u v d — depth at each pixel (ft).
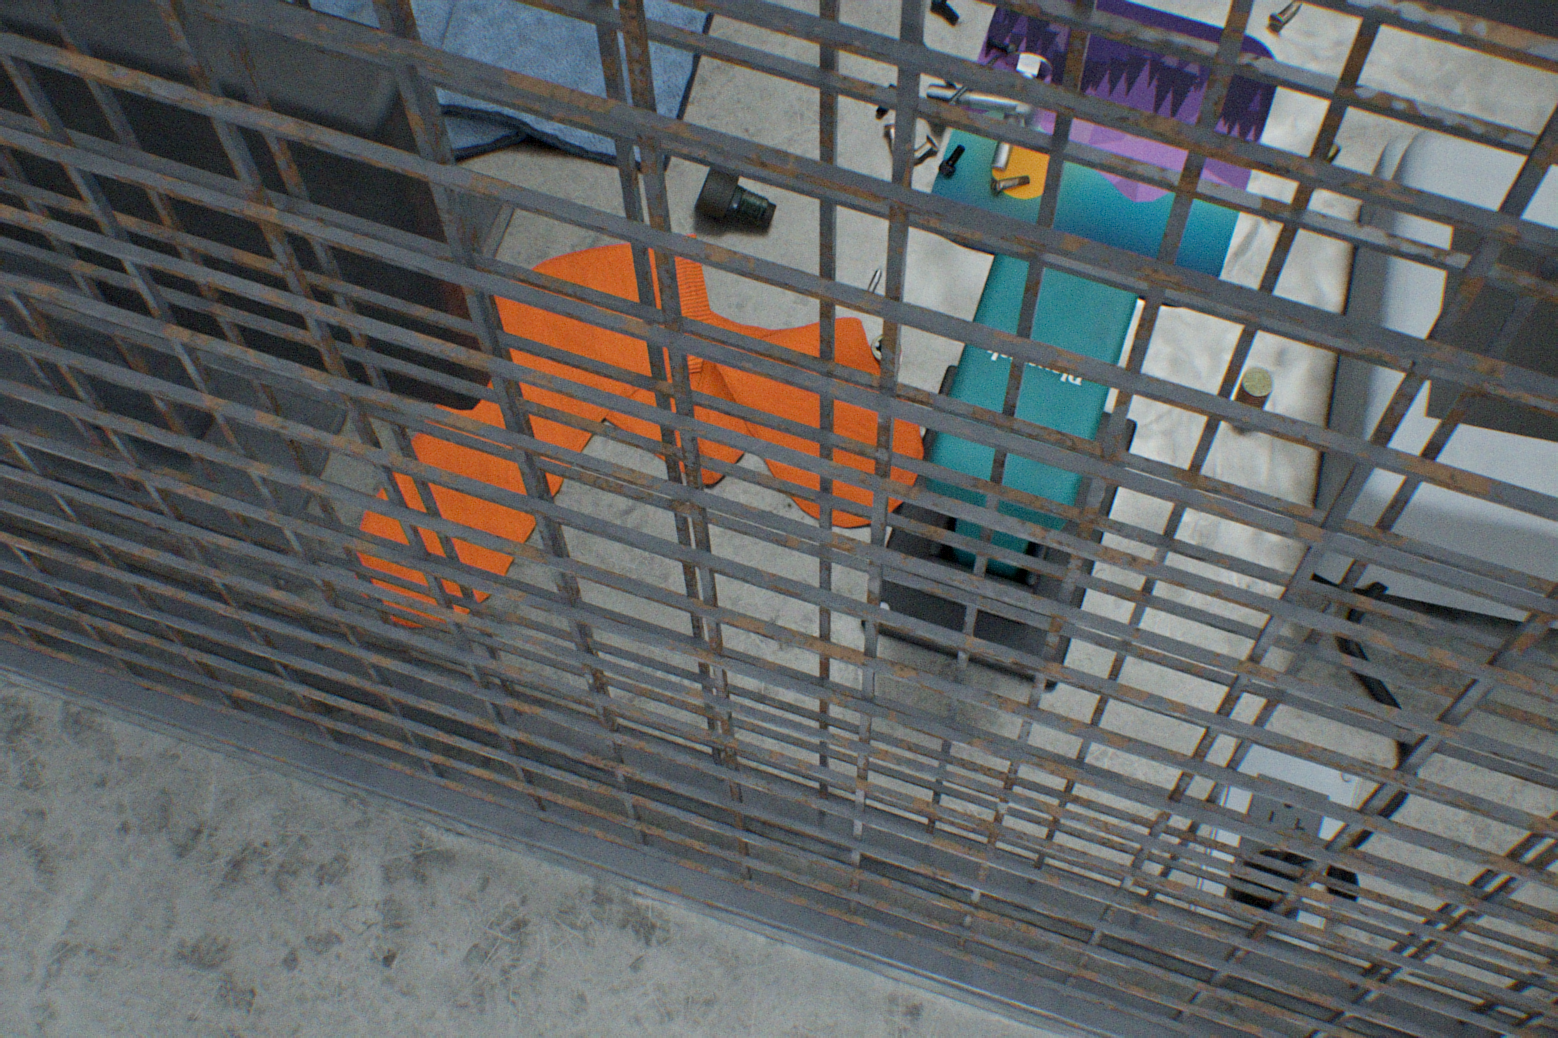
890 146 4.298
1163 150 4.284
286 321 3.401
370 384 4.156
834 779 2.875
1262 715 2.644
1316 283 4.199
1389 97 1.488
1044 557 3.852
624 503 4.078
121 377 2.346
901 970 3.711
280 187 2.969
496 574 3.122
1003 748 2.549
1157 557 2.320
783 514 4.068
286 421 2.329
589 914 3.845
